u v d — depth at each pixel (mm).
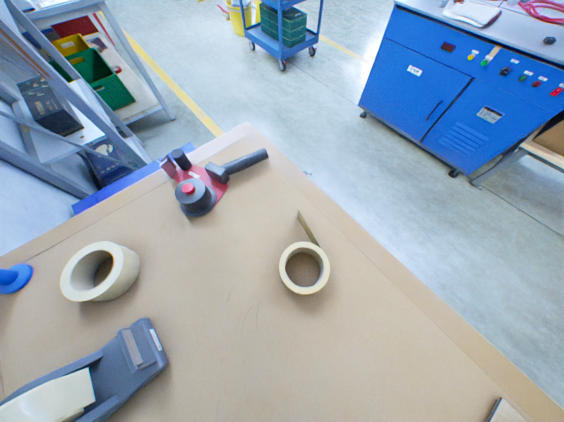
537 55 856
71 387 270
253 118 1785
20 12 886
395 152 1583
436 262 1194
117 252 386
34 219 697
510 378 331
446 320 369
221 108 1851
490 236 1262
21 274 407
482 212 1338
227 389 329
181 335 364
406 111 1407
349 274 407
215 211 477
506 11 1019
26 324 376
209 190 486
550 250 1218
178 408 319
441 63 1118
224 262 422
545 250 1219
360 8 2740
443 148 1364
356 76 2046
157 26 2583
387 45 1263
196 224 462
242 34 2431
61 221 803
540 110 944
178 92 1966
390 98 1440
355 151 1594
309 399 322
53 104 876
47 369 345
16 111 1013
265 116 1795
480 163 1251
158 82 2044
